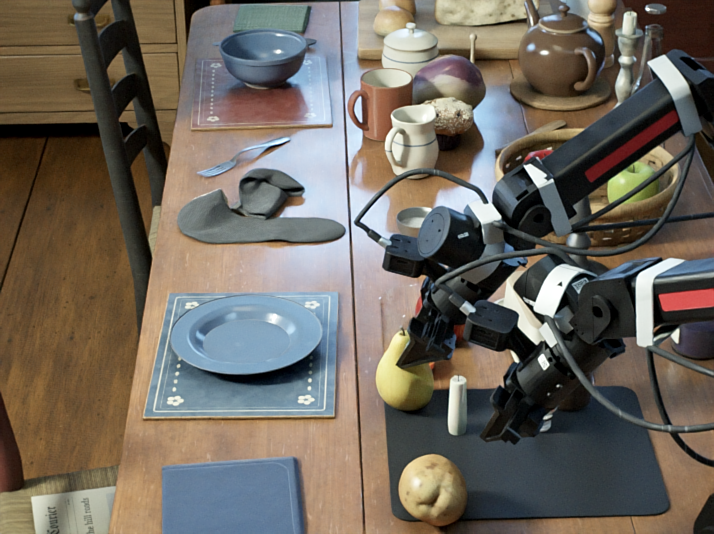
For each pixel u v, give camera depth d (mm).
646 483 1955
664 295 1594
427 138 2613
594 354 1704
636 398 2107
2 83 4315
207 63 3043
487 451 2011
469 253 1918
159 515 1914
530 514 1906
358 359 2193
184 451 2020
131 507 1927
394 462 1993
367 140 2768
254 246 2459
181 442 2036
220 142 2766
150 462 2002
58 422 3395
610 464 1988
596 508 1915
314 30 3189
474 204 1944
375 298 2327
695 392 2122
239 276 2383
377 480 1967
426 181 2637
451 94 2776
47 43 4268
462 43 3070
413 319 1991
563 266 1718
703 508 1644
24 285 3872
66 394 3482
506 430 1712
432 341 1956
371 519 1904
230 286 2359
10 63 4290
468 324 1747
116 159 2777
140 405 2106
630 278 1625
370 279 2373
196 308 2260
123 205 2818
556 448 2016
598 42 2863
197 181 2644
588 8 3210
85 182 4325
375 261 2417
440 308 1988
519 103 2894
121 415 3415
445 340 1974
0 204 4222
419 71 2816
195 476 1970
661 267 1618
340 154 2722
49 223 4133
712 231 2490
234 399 2107
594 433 2042
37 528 2359
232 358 2177
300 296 2324
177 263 2418
